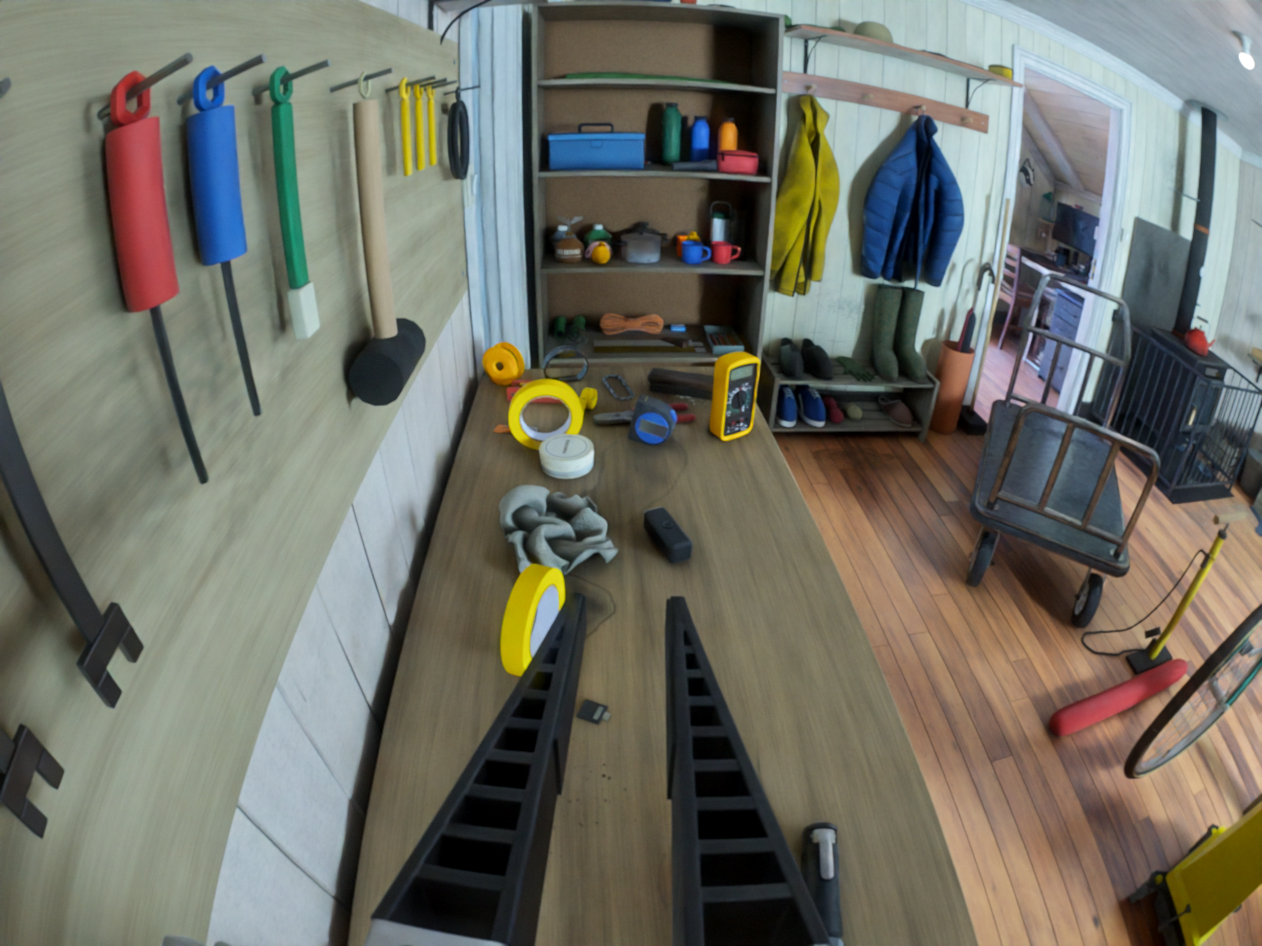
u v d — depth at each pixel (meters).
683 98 2.159
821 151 2.245
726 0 1.937
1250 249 2.215
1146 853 0.944
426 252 0.778
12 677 0.123
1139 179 2.263
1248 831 0.562
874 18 1.956
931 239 2.483
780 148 2.308
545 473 0.941
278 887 0.313
